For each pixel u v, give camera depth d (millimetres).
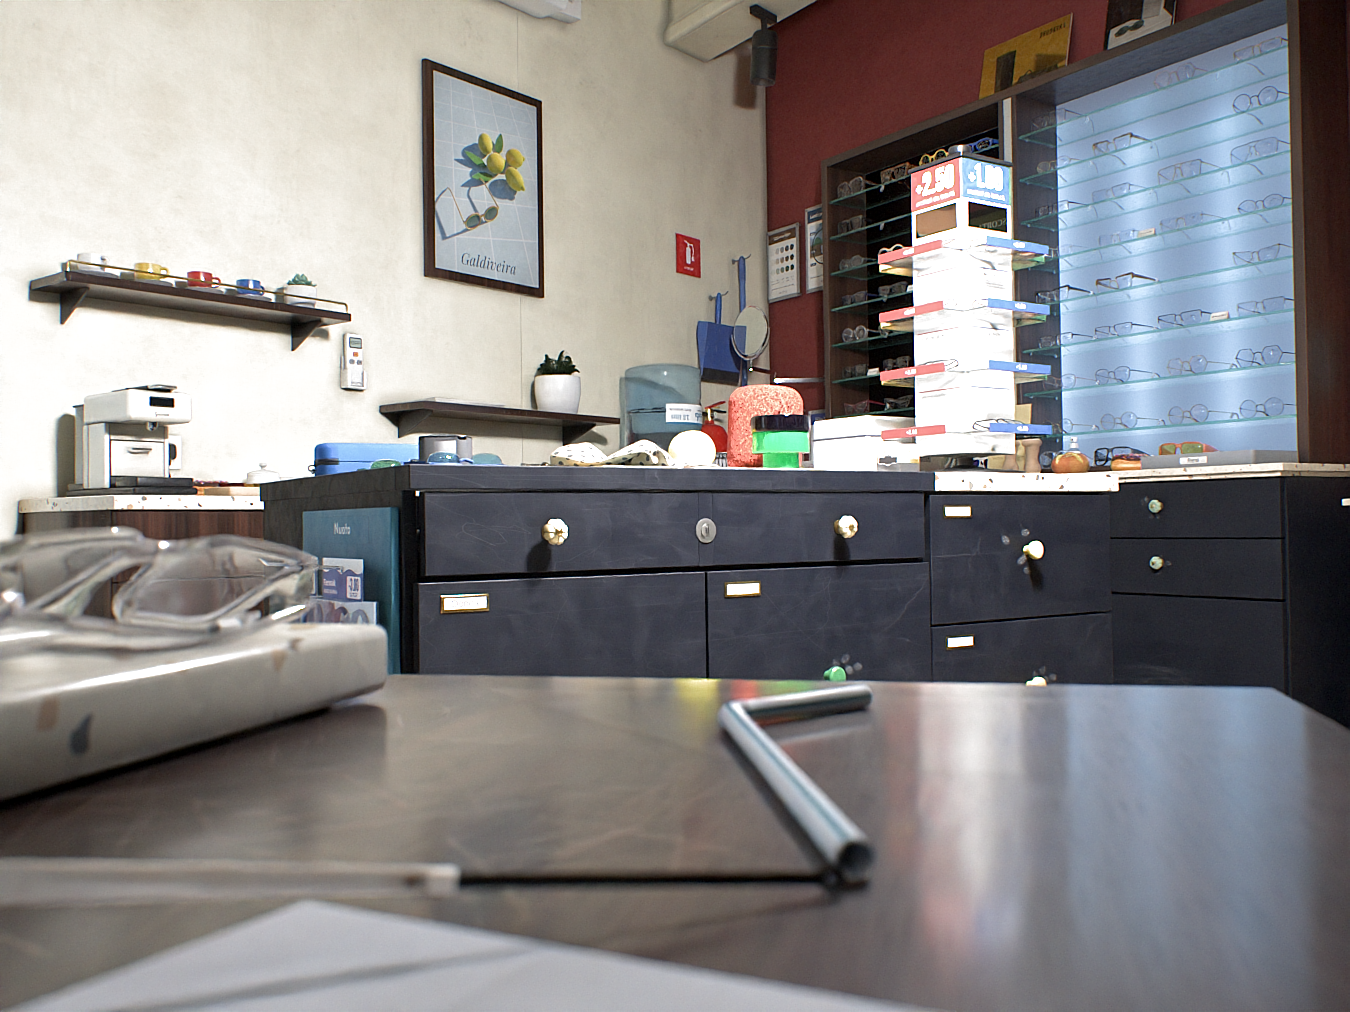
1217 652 2979
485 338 3907
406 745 314
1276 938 162
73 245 2887
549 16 4157
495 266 3918
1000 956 157
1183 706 360
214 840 221
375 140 3585
